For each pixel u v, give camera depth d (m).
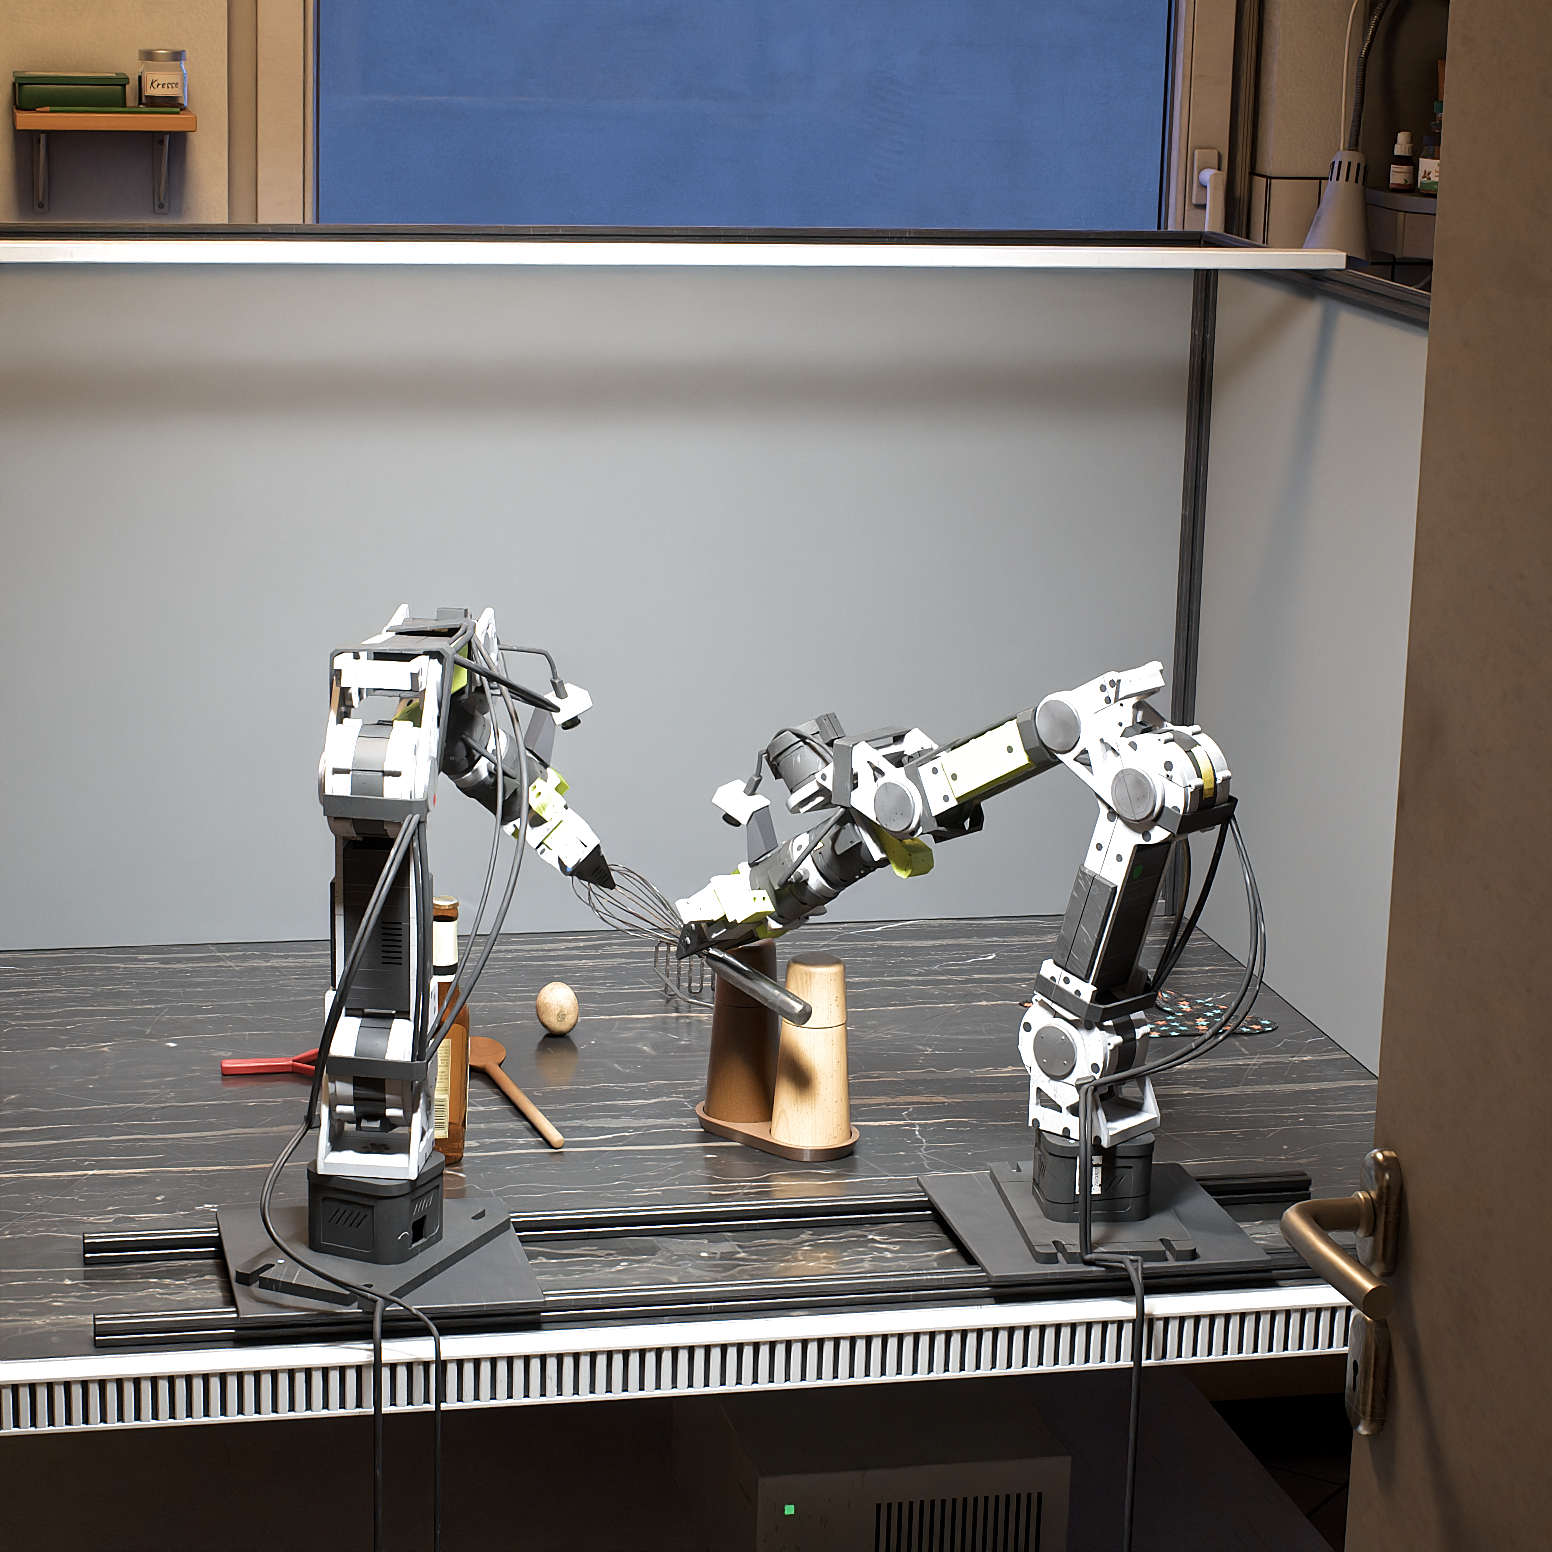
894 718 3.902
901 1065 3.473
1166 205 4.592
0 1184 3.089
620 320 3.741
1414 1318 1.991
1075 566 3.908
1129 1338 2.895
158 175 4.244
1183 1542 3.588
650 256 3.352
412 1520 3.587
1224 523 3.849
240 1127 3.248
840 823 3.091
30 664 3.689
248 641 3.732
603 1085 3.390
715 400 3.781
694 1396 3.585
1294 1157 3.250
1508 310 1.842
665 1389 2.819
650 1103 3.345
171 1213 3.036
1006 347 3.836
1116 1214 2.973
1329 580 3.565
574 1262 2.956
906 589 3.872
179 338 3.648
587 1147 3.224
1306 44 4.513
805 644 3.862
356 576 3.741
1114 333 3.858
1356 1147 3.281
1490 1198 1.890
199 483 3.685
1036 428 3.863
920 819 3.020
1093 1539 3.589
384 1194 2.823
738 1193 3.122
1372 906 3.478
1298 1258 2.959
